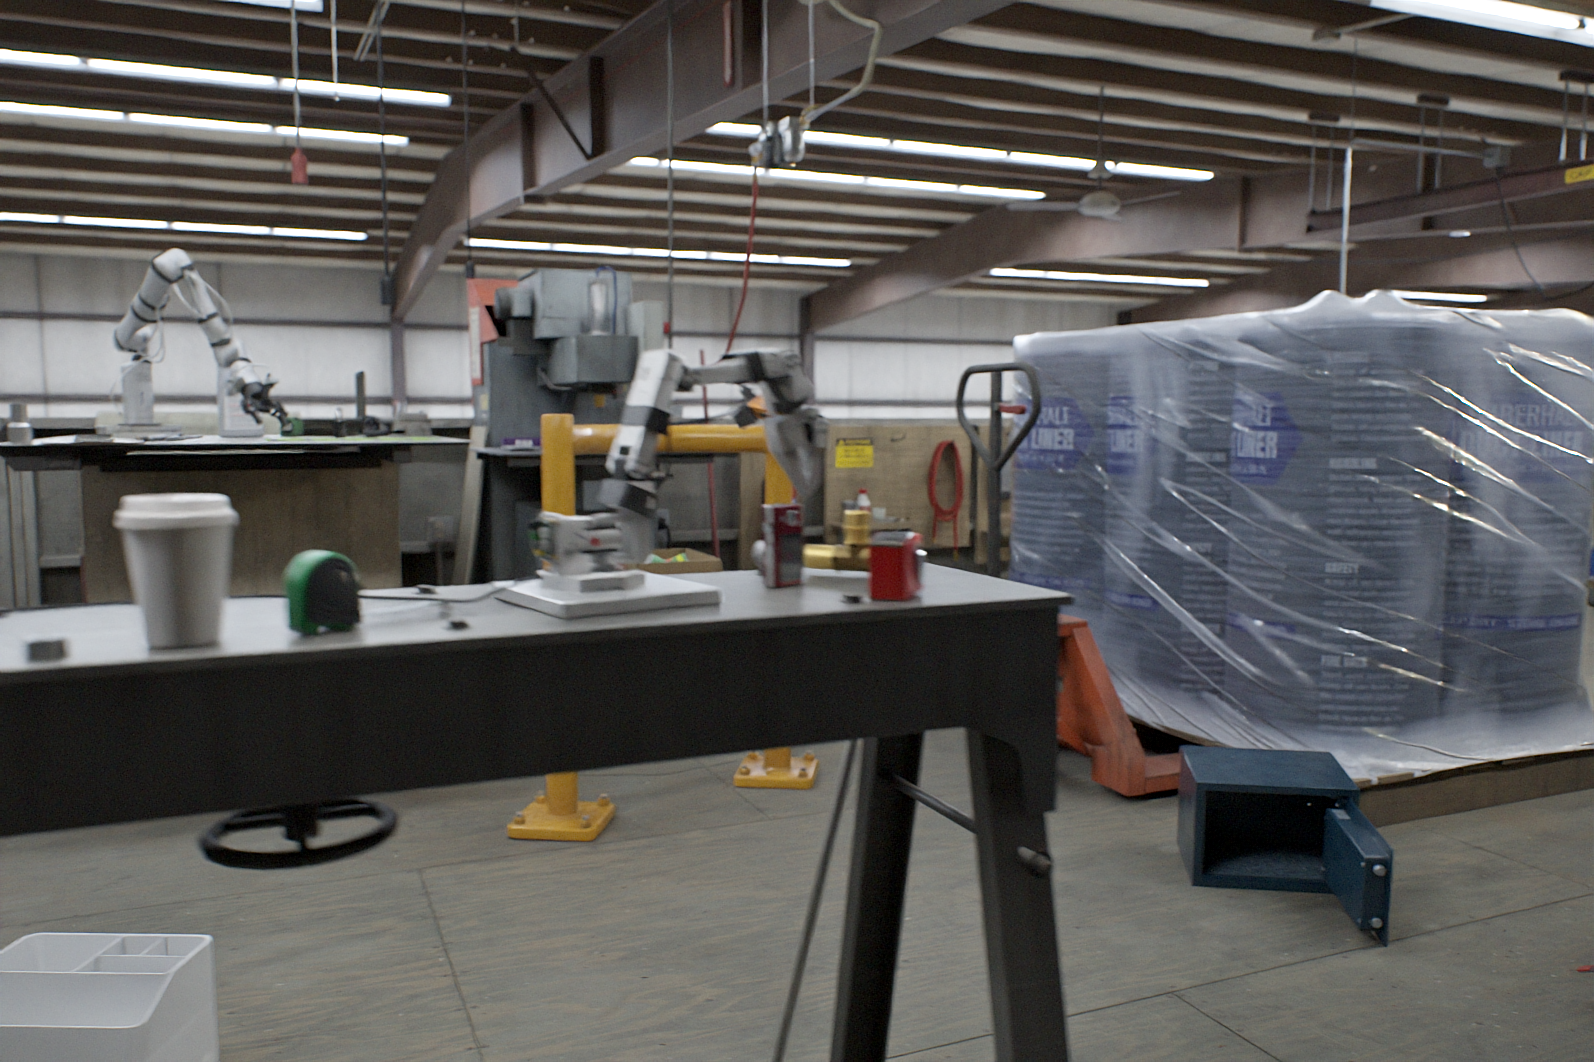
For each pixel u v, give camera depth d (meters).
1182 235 13.564
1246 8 6.169
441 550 5.203
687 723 1.209
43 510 4.733
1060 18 6.861
